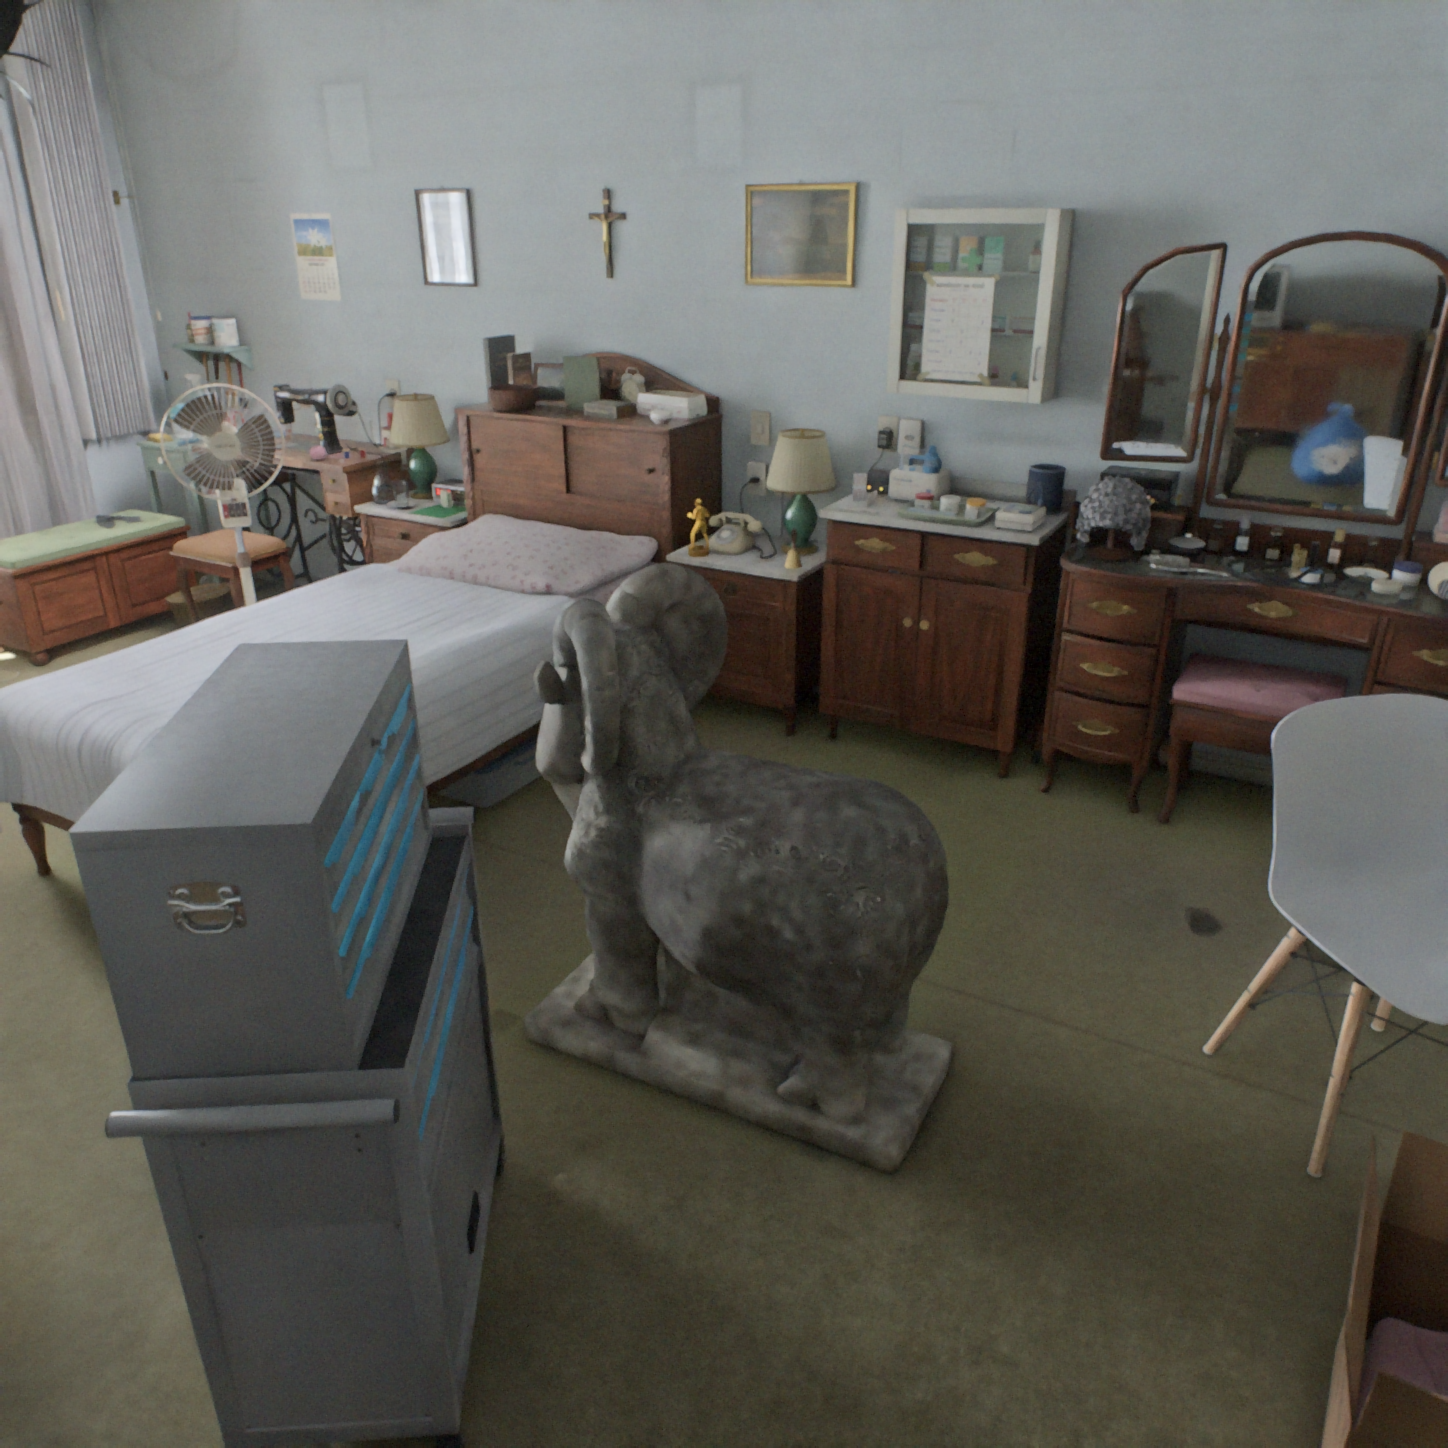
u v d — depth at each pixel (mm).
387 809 1675
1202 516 3547
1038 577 3541
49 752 2900
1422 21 2880
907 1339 1915
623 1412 1801
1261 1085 2462
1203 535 3537
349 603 3714
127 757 2750
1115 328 3479
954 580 3996
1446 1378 1662
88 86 4983
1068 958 2880
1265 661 3607
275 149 4832
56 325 5179
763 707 4331
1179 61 3160
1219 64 3117
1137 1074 2495
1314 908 2337
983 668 3643
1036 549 3451
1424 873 2398
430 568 3953
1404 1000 2060
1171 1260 2056
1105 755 3505
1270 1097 2429
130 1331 1935
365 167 4636
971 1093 2444
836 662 3907
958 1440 1758
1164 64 3179
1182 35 3135
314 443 5110
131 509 5690
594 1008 2533
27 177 4972
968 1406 1808
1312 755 2280
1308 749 2274
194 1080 1398
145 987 1352
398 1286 1562
